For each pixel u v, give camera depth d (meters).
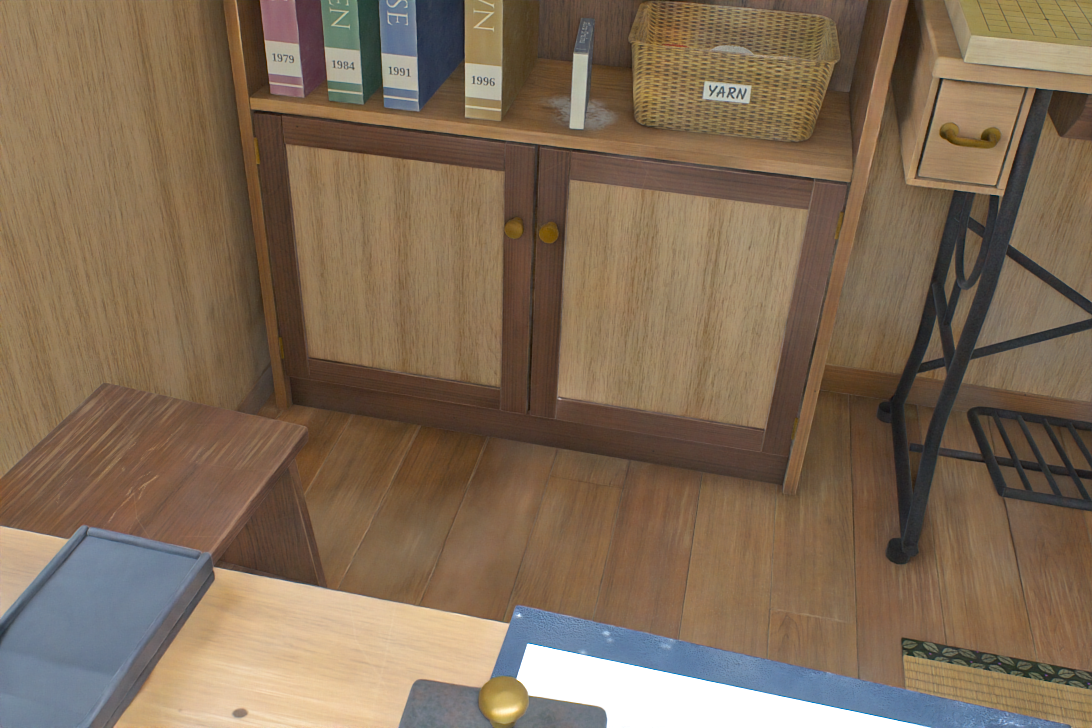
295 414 1.839
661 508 1.680
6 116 1.103
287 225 1.632
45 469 1.075
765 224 1.472
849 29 1.581
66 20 1.174
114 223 1.325
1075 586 1.575
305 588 0.560
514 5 1.465
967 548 1.632
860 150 1.379
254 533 1.228
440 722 0.468
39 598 0.526
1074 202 1.665
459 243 1.592
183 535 1.007
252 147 1.567
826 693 0.514
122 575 0.540
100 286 1.316
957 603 1.539
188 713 0.495
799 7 1.578
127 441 1.115
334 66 1.492
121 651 0.502
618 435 1.748
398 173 1.548
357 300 1.691
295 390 1.842
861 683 0.520
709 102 1.444
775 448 1.673
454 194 1.548
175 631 0.528
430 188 1.551
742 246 1.498
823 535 1.644
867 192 1.726
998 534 1.660
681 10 1.566
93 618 0.517
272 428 1.141
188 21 1.424
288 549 1.227
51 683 0.491
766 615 1.507
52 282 1.220
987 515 1.694
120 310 1.368
